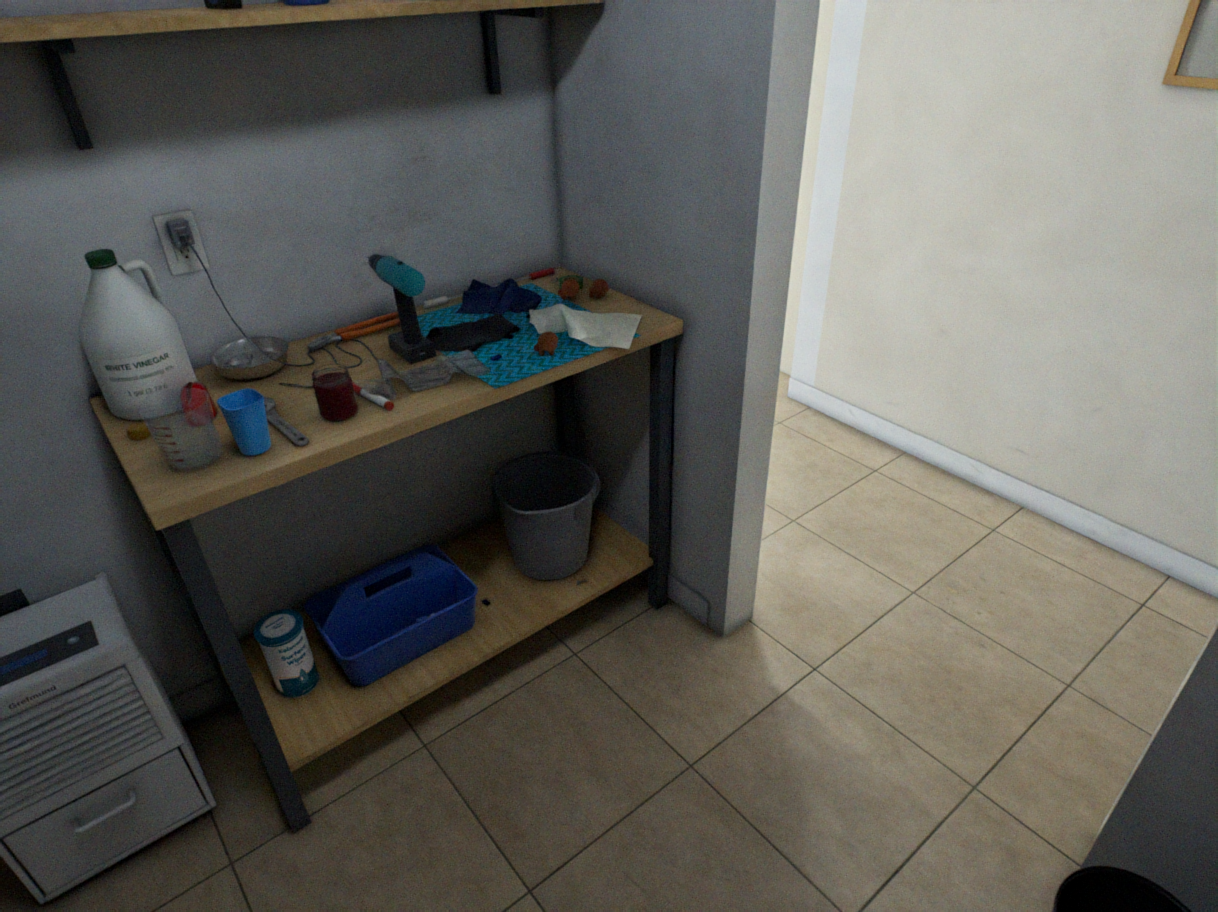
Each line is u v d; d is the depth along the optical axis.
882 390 2.942
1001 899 1.570
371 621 1.891
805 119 1.500
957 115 2.359
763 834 1.693
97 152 1.372
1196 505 2.234
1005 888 1.588
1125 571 2.375
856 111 2.611
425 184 1.780
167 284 1.530
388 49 1.607
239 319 1.645
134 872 1.646
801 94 1.464
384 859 1.660
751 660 2.105
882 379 2.923
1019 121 2.230
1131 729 1.902
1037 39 2.120
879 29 2.449
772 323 1.707
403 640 1.825
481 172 1.856
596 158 1.851
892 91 2.489
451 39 1.680
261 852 1.678
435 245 1.860
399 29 1.605
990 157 2.328
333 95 1.578
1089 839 1.671
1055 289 2.320
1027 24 2.126
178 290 1.547
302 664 1.763
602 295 1.906
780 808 1.743
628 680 2.054
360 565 2.117
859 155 2.661
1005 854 1.647
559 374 1.614
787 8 1.352
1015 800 1.750
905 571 2.392
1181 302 2.081
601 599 2.311
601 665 2.099
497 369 1.587
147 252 1.486
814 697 1.998
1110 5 1.967
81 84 1.320
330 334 1.717
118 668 1.467
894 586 2.337
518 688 2.038
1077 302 2.285
